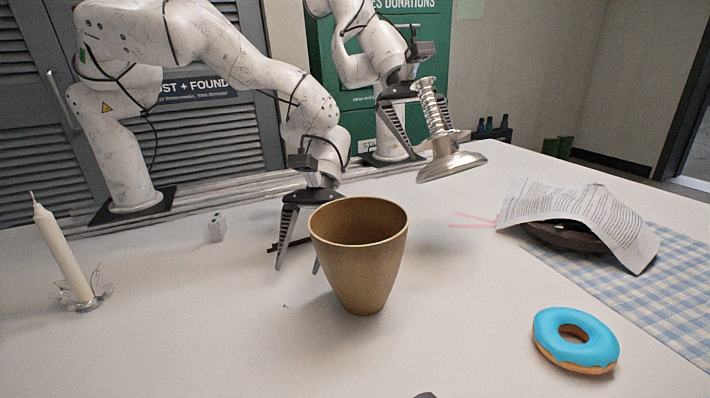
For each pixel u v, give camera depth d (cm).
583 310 49.0
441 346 44.7
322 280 58.9
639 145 276.0
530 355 42.6
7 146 110.9
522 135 297.5
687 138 257.6
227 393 40.2
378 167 101.2
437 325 48.0
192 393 40.5
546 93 289.2
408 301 52.8
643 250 56.3
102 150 75.7
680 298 50.0
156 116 124.3
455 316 49.4
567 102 303.1
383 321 49.3
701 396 36.7
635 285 52.9
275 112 138.9
